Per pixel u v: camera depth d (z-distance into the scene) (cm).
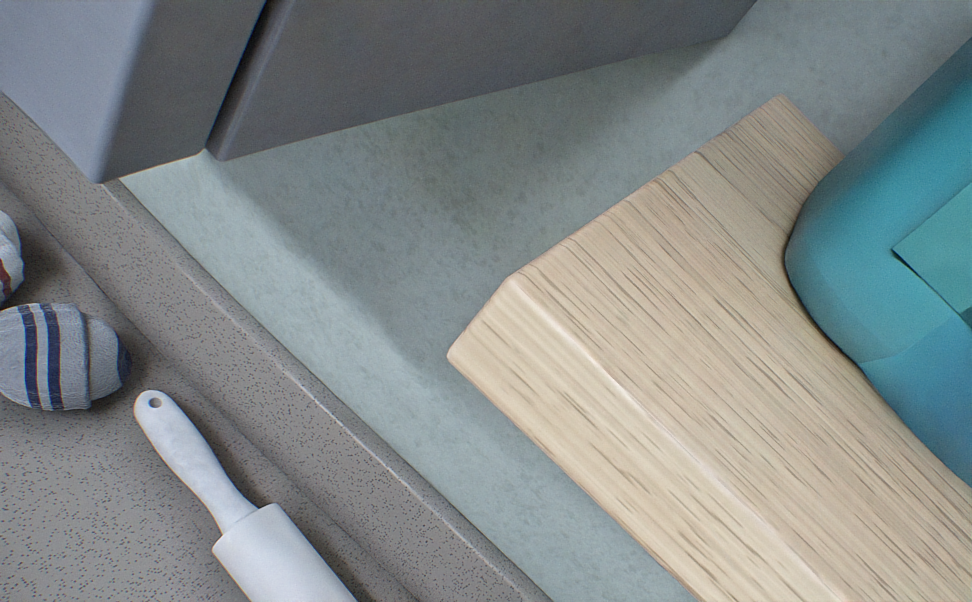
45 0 7.5
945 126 17.2
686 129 36.7
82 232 55.1
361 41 10.7
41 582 42.9
